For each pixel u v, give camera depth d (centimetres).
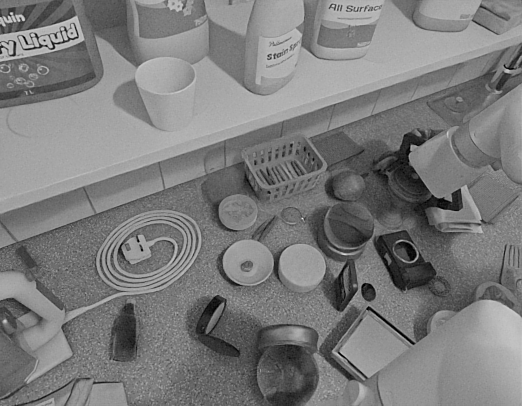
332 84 49.8
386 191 92.1
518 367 21.3
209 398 62.3
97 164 38.5
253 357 66.7
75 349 65.1
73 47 40.3
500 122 53.3
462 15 58.0
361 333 66.6
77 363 63.8
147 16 42.1
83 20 39.8
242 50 52.7
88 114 42.7
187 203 85.1
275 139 88.9
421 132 102.6
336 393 64.4
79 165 38.2
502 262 82.7
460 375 23.1
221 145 85.1
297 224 84.2
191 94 39.3
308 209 86.9
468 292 77.7
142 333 67.6
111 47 50.6
